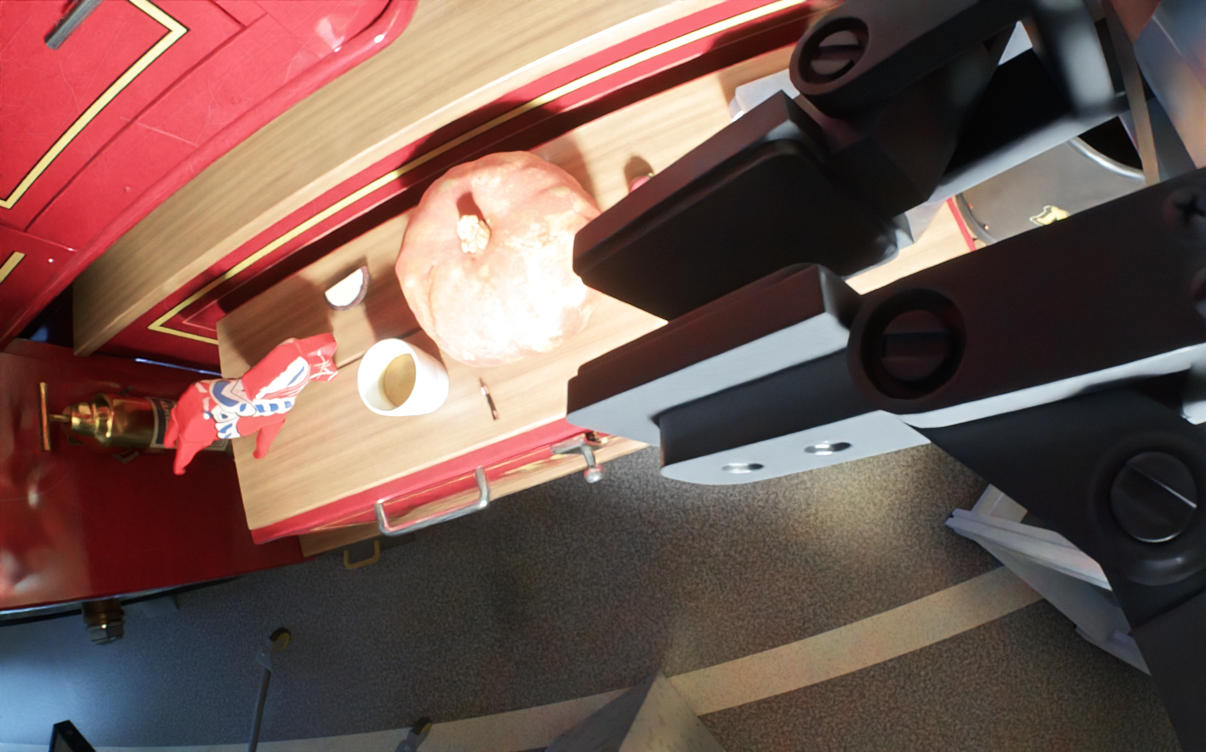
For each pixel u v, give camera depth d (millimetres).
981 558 1086
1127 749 925
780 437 58
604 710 1197
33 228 379
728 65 560
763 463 69
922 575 1114
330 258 583
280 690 1471
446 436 522
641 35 485
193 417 454
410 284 448
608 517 1298
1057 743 978
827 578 1165
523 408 507
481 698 1319
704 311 62
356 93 514
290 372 496
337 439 553
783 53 487
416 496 629
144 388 704
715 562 1228
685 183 67
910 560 1125
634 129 513
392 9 362
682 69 548
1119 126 517
